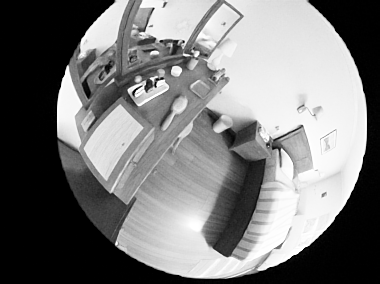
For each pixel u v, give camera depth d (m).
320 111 0.524
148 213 0.508
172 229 0.514
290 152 1.305
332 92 0.428
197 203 0.857
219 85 0.762
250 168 1.473
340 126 0.471
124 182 0.171
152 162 0.277
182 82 0.538
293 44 0.473
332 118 0.572
